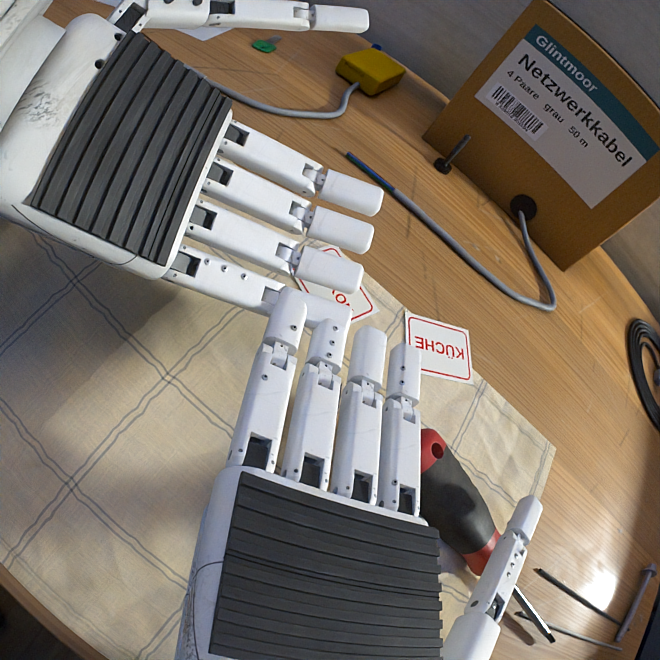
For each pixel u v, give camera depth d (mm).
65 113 107
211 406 213
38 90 97
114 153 123
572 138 318
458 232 358
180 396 209
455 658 116
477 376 295
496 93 331
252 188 179
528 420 300
